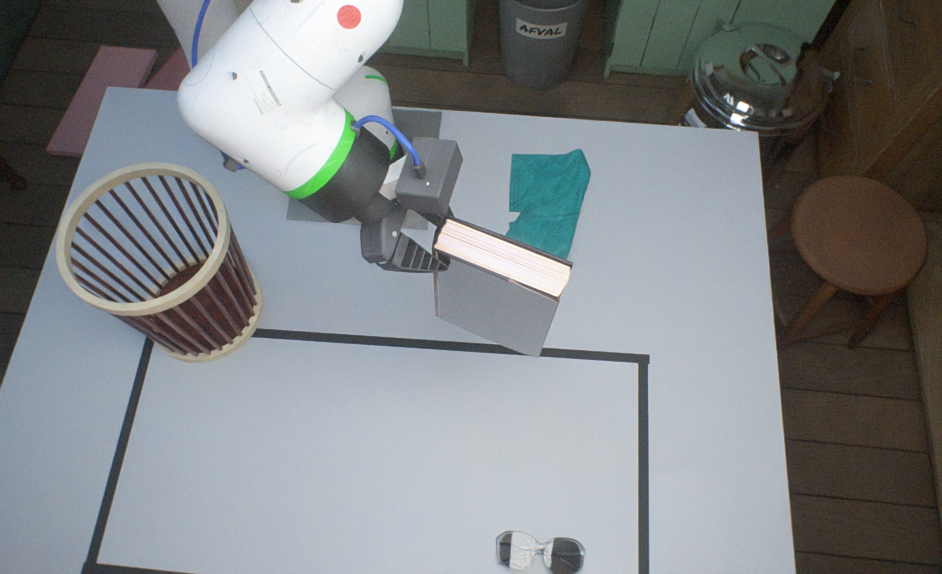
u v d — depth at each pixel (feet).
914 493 6.589
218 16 3.505
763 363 4.484
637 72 8.459
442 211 2.388
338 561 4.023
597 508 4.139
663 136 5.153
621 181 5.004
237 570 4.003
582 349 4.518
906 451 6.768
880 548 6.400
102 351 4.506
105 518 4.110
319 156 2.312
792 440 6.778
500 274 2.734
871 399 6.936
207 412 4.355
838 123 7.011
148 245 4.800
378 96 4.294
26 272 7.448
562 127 5.182
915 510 6.531
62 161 7.982
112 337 4.543
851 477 6.644
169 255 4.771
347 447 4.273
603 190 4.975
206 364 4.474
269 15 2.080
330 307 4.627
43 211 7.732
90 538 4.068
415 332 4.561
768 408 4.372
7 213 7.721
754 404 4.381
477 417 4.346
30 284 7.394
